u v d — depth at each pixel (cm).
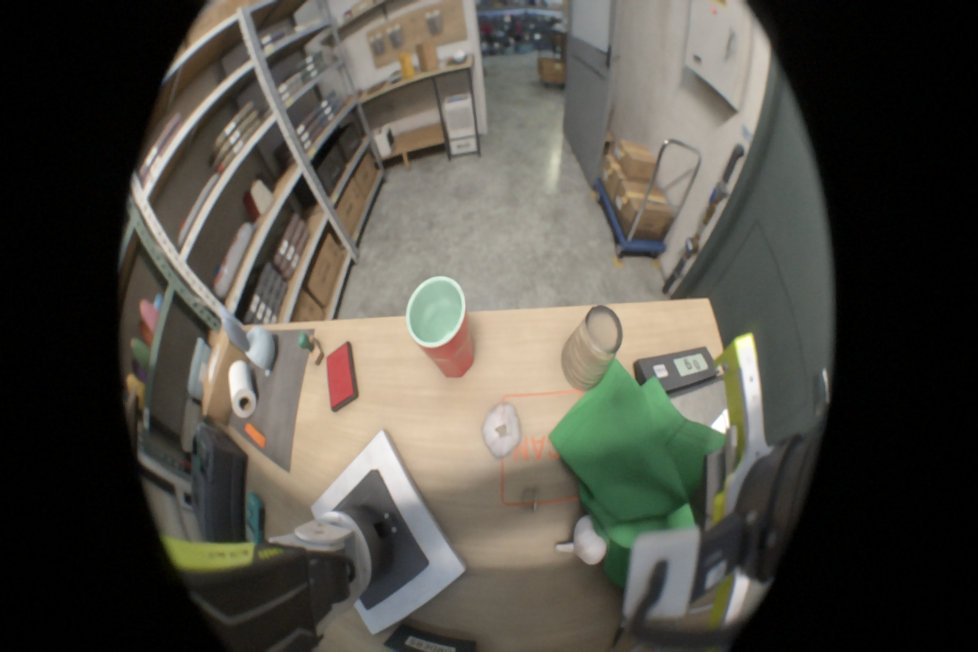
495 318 38.6
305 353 41.6
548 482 27.0
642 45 88.9
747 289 53.8
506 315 38.5
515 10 433.8
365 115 216.3
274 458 31.7
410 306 27.5
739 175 44.2
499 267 156.6
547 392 32.2
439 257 168.8
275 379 40.0
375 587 19.9
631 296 132.0
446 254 169.0
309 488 29.3
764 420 33.4
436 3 129.8
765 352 39.0
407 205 204.5
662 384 25.3
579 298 137.8
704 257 85.3
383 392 35.9
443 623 19.4
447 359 28.1
